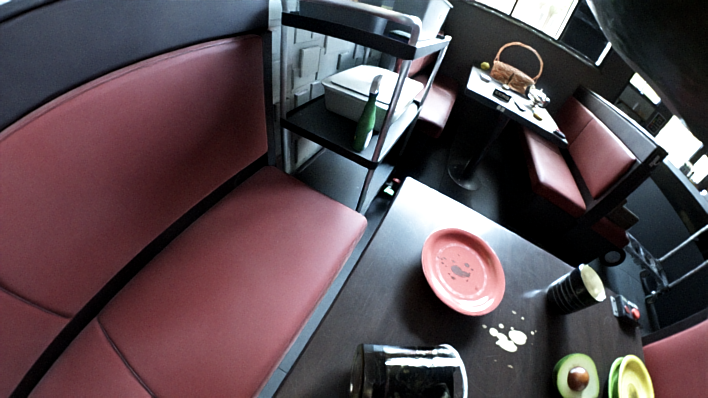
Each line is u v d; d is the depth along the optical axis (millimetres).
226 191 688
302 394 191
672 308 1001
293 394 189
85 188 242
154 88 297
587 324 297
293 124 824
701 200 1003
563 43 1583
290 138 1115
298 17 545
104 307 355
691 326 287
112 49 215
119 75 237
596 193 1078
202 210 619
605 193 1014
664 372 294
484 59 2064
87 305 318
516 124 2065
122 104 256
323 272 578
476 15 1823
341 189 1209
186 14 294
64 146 190
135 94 270
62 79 165
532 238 1487
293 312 491
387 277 308
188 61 333
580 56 1559
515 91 1547
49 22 111
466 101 2446
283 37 612
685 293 924
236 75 447
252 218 632
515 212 1491
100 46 196
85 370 241
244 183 720
